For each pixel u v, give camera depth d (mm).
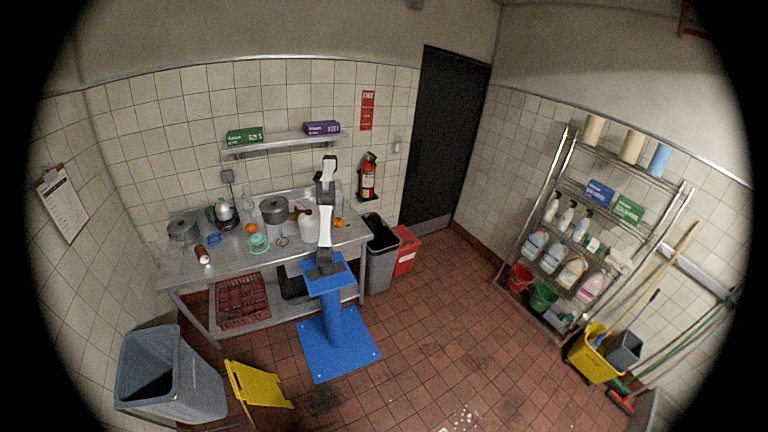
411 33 1386
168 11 628
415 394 1251
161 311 1069
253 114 1178
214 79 954
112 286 669
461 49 1654
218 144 1144
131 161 860
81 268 487
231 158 1230
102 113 648
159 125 886
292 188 1570
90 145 623
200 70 886
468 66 1799
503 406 1147
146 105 794
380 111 1617
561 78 1385
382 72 1456
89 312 464
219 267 983
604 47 1018
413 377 1360
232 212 1250
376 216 2024
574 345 1369
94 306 505
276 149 1367
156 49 691
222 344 1319
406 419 1098
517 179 1989
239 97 1083
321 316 1706
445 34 1509
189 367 719
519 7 1446
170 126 928
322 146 1530
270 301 1531
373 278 1807
